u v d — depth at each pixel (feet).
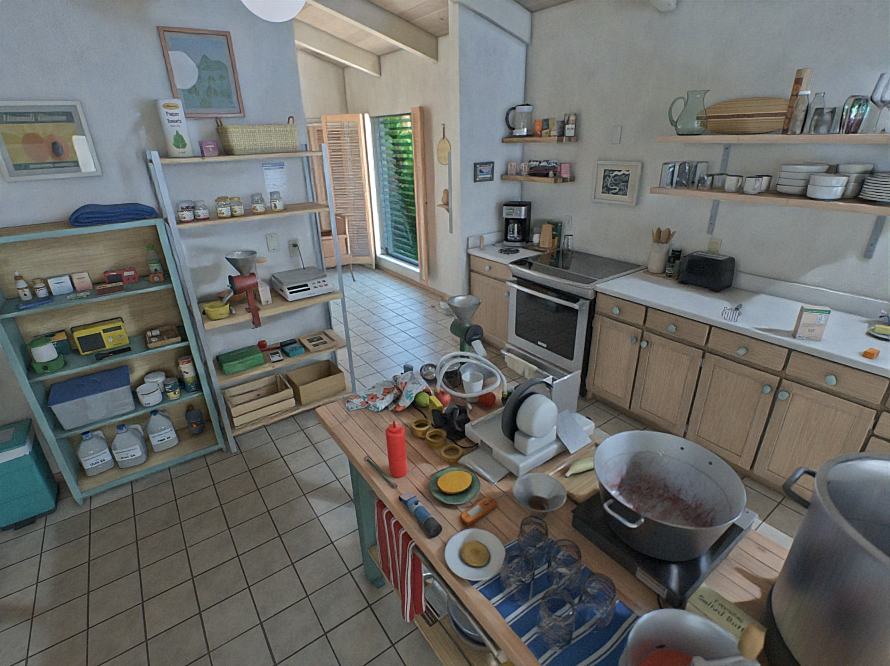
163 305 8.824
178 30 7.576
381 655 5.628
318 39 15.955
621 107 10.213
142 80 7.572
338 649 5.709
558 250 12.277
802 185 7.320
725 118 8.458
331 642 5.792
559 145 11.876
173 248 8.578
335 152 20.849
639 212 10.521
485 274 12.735
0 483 7.329
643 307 8.833
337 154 20.933
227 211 8.022
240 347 10.018
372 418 5.341
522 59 11.981
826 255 7.839
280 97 8.894
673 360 8.626
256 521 7.689
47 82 6.905
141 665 5.573
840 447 6.718
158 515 7.863
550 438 4.467
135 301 8.522
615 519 3.319
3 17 6.416
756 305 8.211
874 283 7.402
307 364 11.130
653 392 9.173
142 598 6.418
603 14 9.983
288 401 9.917
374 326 15.495
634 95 9.896
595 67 10.473
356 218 22.354
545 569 3.421
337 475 8.696
